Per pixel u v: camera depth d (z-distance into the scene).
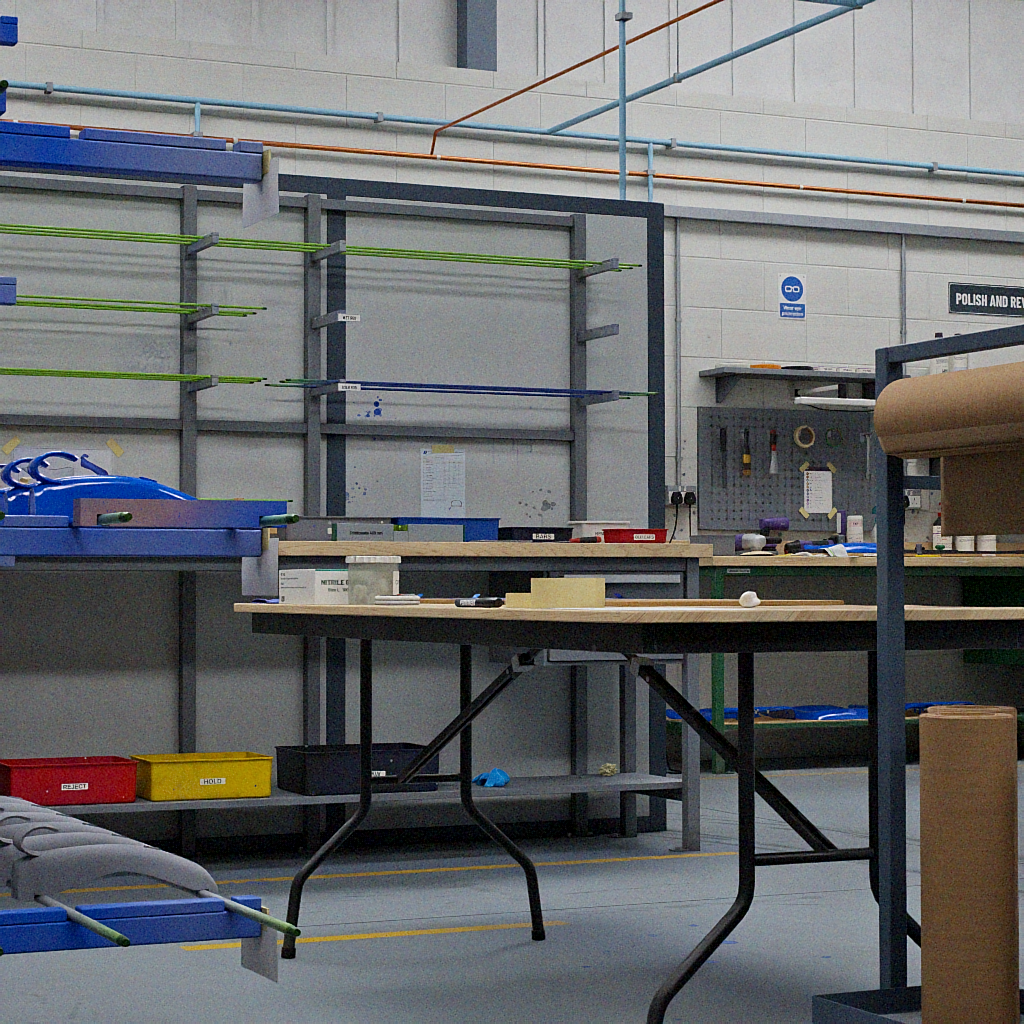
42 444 6.547
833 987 4.470
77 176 6.613
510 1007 4.263
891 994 3.307
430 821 7.005
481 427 7.117
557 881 6.086
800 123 10.640
